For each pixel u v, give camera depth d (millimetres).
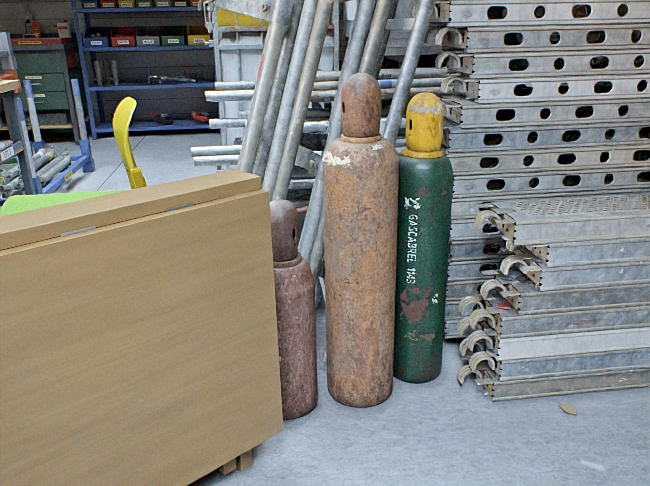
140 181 1912
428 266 1669
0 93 2972
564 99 1720
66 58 5325
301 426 1633
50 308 1009
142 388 1172
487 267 1993
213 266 1215
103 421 1131
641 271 1626
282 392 1623
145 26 5858
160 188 1195
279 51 1629
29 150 3294
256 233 1270
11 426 1014
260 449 1548
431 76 3001
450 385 1802
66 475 1107
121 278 1084
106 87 5653
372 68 1652
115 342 1107
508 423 1629
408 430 1609
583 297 1631
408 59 1575
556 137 1761
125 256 1078
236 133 3953
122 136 2171
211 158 2804
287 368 1595
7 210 2003
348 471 1467
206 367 1268
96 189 4036
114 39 5528
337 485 1423
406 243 1658
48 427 1059
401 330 1763
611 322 1673
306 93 1636
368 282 1558
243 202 1227
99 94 6074
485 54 1646
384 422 1643
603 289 1625
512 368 1686
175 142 5584
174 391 1226
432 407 1702
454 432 1597
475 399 1734
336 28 3774
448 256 1881
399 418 1658
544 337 1659
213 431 1326
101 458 1148
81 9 5389
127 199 1124
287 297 1518
